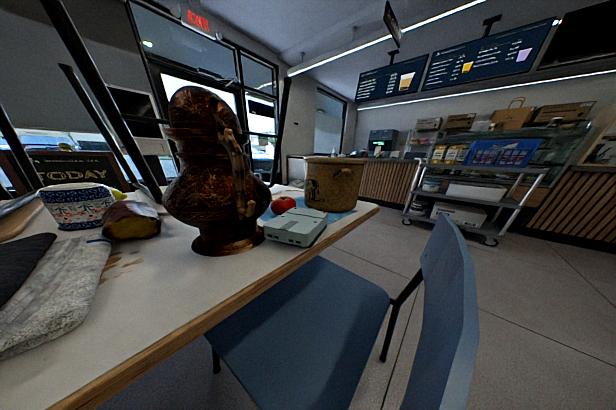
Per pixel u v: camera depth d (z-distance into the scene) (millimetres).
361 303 421
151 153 1736
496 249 1368
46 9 199
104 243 223
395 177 2223
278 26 2042
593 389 537
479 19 1766
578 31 1470
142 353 118
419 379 146
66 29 212
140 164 323
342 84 3471
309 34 2161
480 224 1460
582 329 730
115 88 1437
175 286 176
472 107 3411
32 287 145
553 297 899
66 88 1401
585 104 2418
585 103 2415
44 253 183
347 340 335
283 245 262
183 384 518
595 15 1411
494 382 546
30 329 117
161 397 490
